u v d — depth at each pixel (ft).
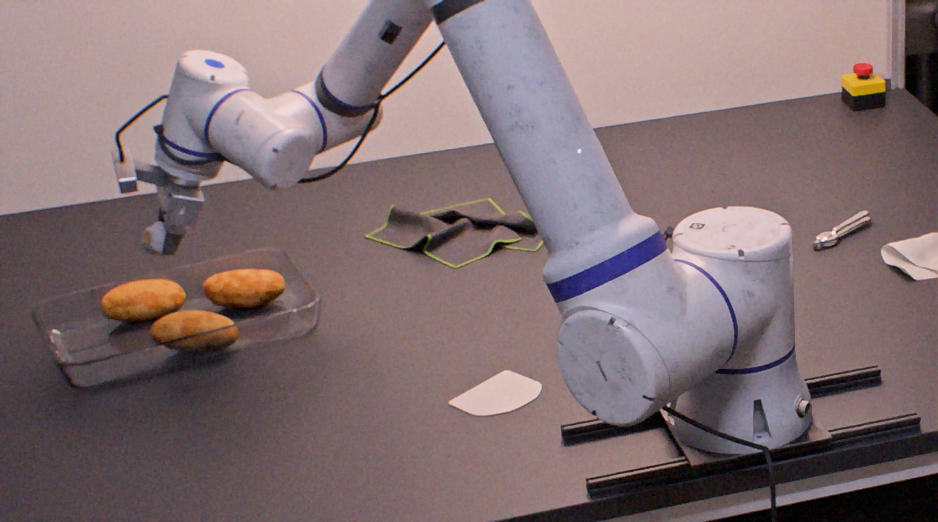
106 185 10.993
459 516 7.894
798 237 10.300
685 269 7.676
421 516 7.902
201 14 10.737
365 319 9.553
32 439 8.562
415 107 11.401
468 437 8.474
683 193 10.886
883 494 12.945
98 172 10.944
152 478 8.232
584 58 11.620
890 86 12.310
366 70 8.520
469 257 10.168
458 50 7.321
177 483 8.189
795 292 9.697
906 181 10.955
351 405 8.764
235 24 10.826
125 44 10.672
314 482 8.166
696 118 11.954
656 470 8.060
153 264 10.211
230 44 10.867
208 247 10.391
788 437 8.177
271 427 8.602
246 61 10.941
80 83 10.686
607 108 11.818
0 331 9.542
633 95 11.837
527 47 7.301
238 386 8.958
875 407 8.617
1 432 8.627
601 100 11.781
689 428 8.161
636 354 7.298
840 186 10.916
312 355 9.219
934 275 9.816
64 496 8.119
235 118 8.553
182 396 8.885
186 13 10.707
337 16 10.999
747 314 7.769
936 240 10.108
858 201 10.716
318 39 11.023
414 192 11.005
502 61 7.271
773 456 8.229
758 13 11.870
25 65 10.543
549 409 8.681
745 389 8.045
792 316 8.093
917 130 11.668
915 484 13.049
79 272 10.146
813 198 10.771
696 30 11.782
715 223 8.026
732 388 8.041
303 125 8.663
